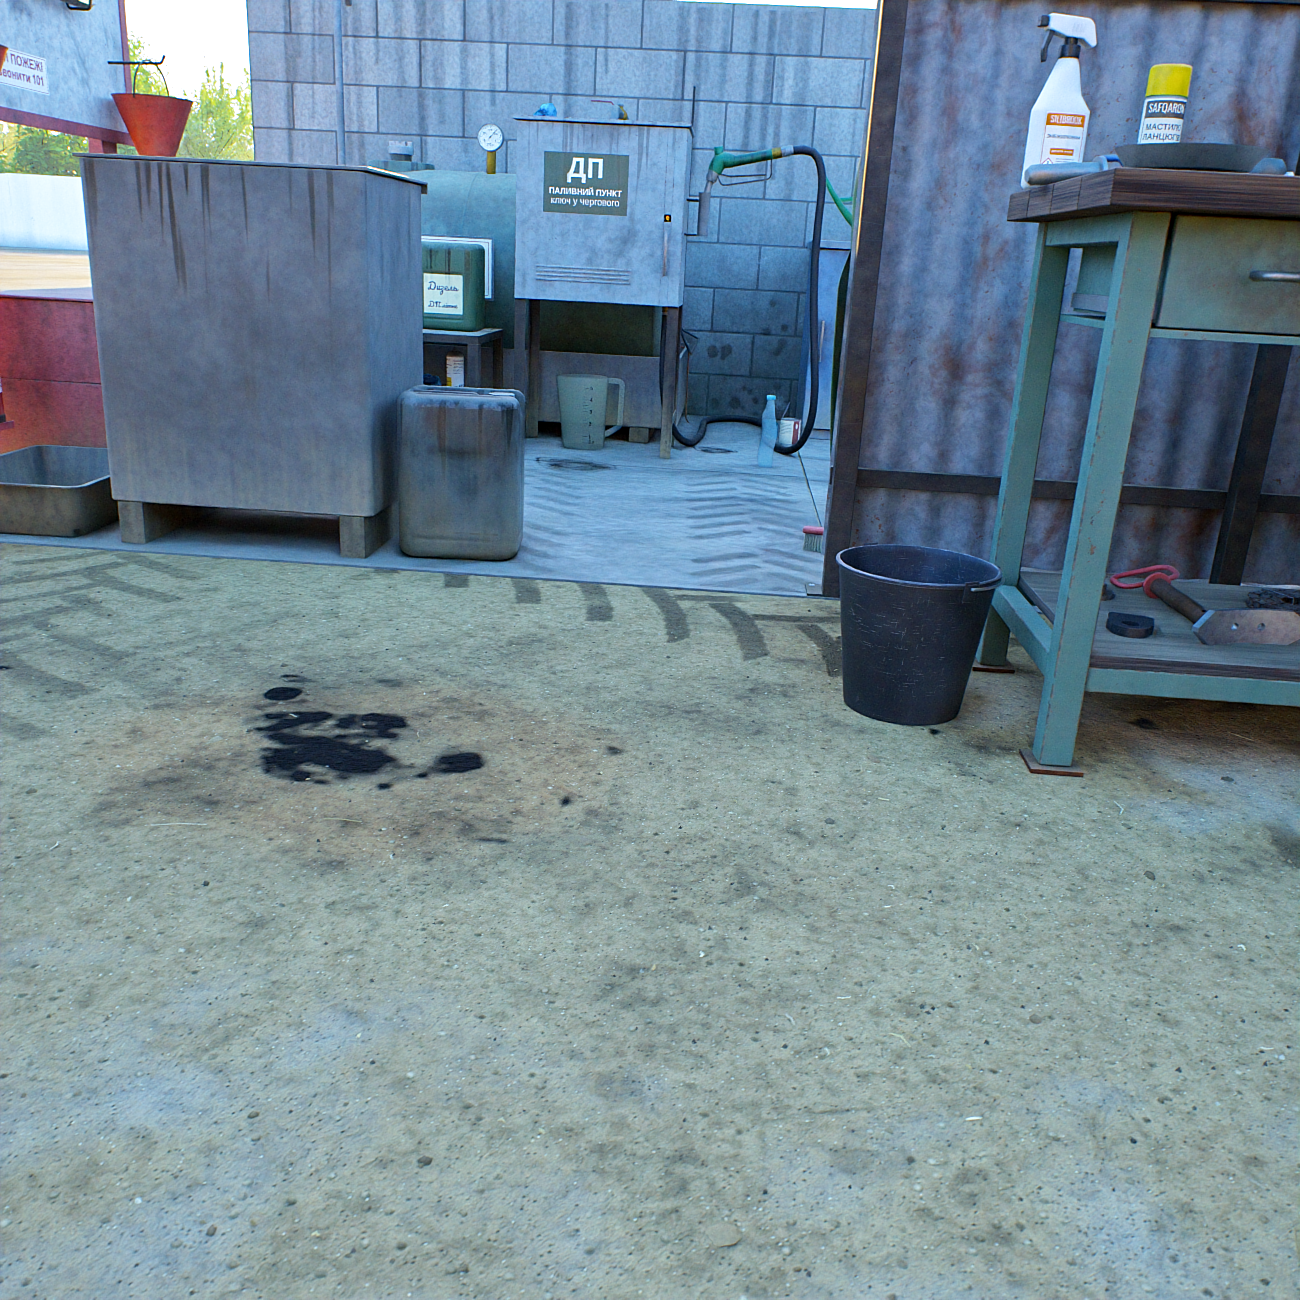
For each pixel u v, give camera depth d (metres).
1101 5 2.344
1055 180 1.837
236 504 2.788
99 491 2.913
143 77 44.175
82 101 3.752
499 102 5.358
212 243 2.600
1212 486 2.630
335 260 2.592
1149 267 1.579
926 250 2.520
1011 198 2.061
